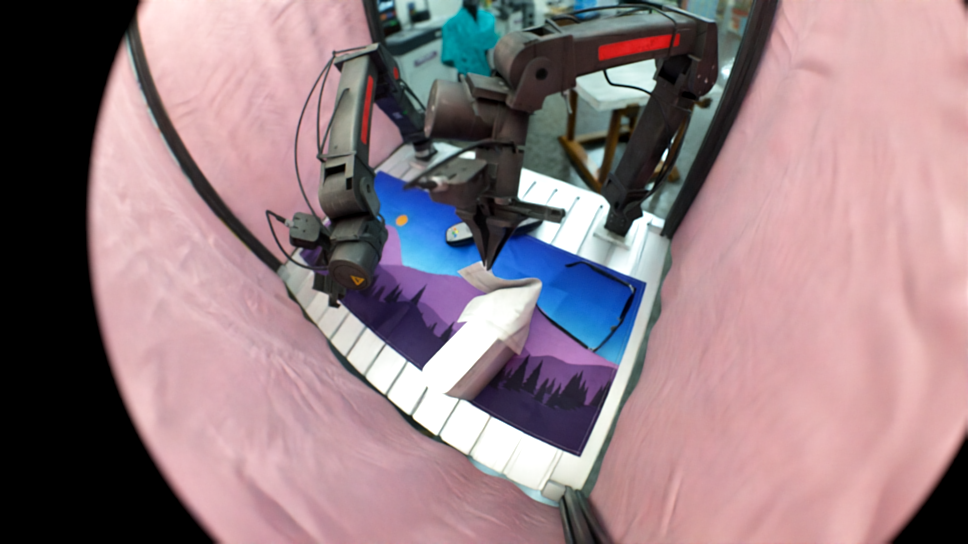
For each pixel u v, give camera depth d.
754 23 0.241
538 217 0.305
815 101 0.150
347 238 0.286
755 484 0.071
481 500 0.200
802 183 0.152
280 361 0.185
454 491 0.199
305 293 0.472
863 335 0.059
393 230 0.600
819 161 0.133
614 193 0.500
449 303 0.497
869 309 0.062
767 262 0.180
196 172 0.215
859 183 0.089
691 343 0.277
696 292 0.323
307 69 0.419
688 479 0.126
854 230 0.090
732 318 0.208
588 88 1.261
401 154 0.789
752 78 0.313
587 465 0.324
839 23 0.099
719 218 0.332
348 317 0.455
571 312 0.497
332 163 0.282
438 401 0.379
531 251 0.580
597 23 0.254
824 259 0.112
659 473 0.166
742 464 0.091
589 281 0.538
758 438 0.093
